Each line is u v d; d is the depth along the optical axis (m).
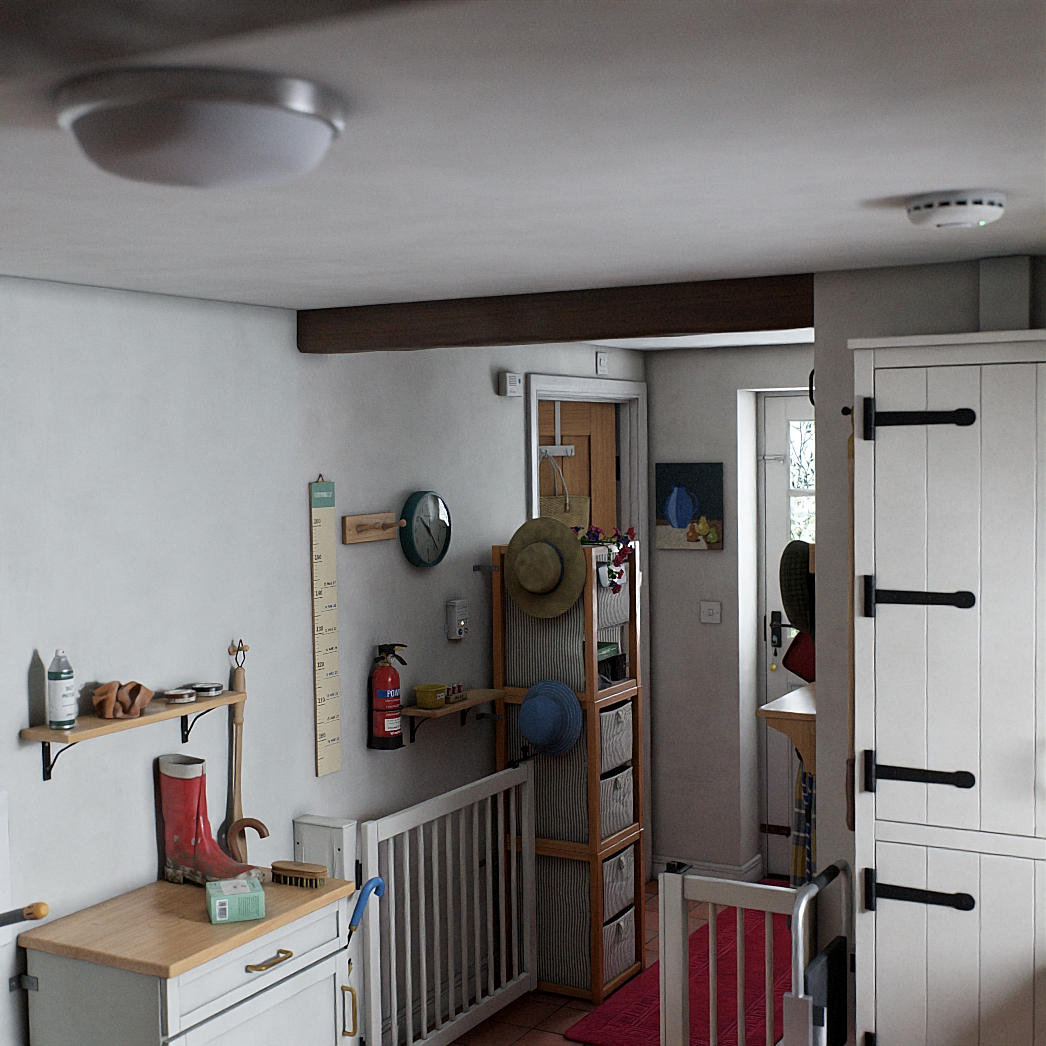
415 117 1.645
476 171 1.976
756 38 1.342
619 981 4.829
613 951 4.800
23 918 2.833
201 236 2.543
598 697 4.673
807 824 3.401
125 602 3.402
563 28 1.300
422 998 4.174
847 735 3.260
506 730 4.827
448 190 2.121
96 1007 3.037
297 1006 3.326
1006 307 3.003
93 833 3.323
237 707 3.706
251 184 1.603
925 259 3.030
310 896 3.361
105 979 3.020
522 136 1.755
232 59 1.387
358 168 1.942
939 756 2.893
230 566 3.725
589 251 2.822
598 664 4.797
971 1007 2.890
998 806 2.843
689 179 2.061
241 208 2.252
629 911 4.912
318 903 3.348
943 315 3.106
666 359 5.905
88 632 3.302
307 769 4.018
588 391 5.482
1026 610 2.796
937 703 2.889
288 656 3.938
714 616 5.856
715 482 5.812
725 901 3.379
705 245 2.761
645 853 5.998
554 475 5.781
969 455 2.832
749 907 3.351
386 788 4.357
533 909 4.705
